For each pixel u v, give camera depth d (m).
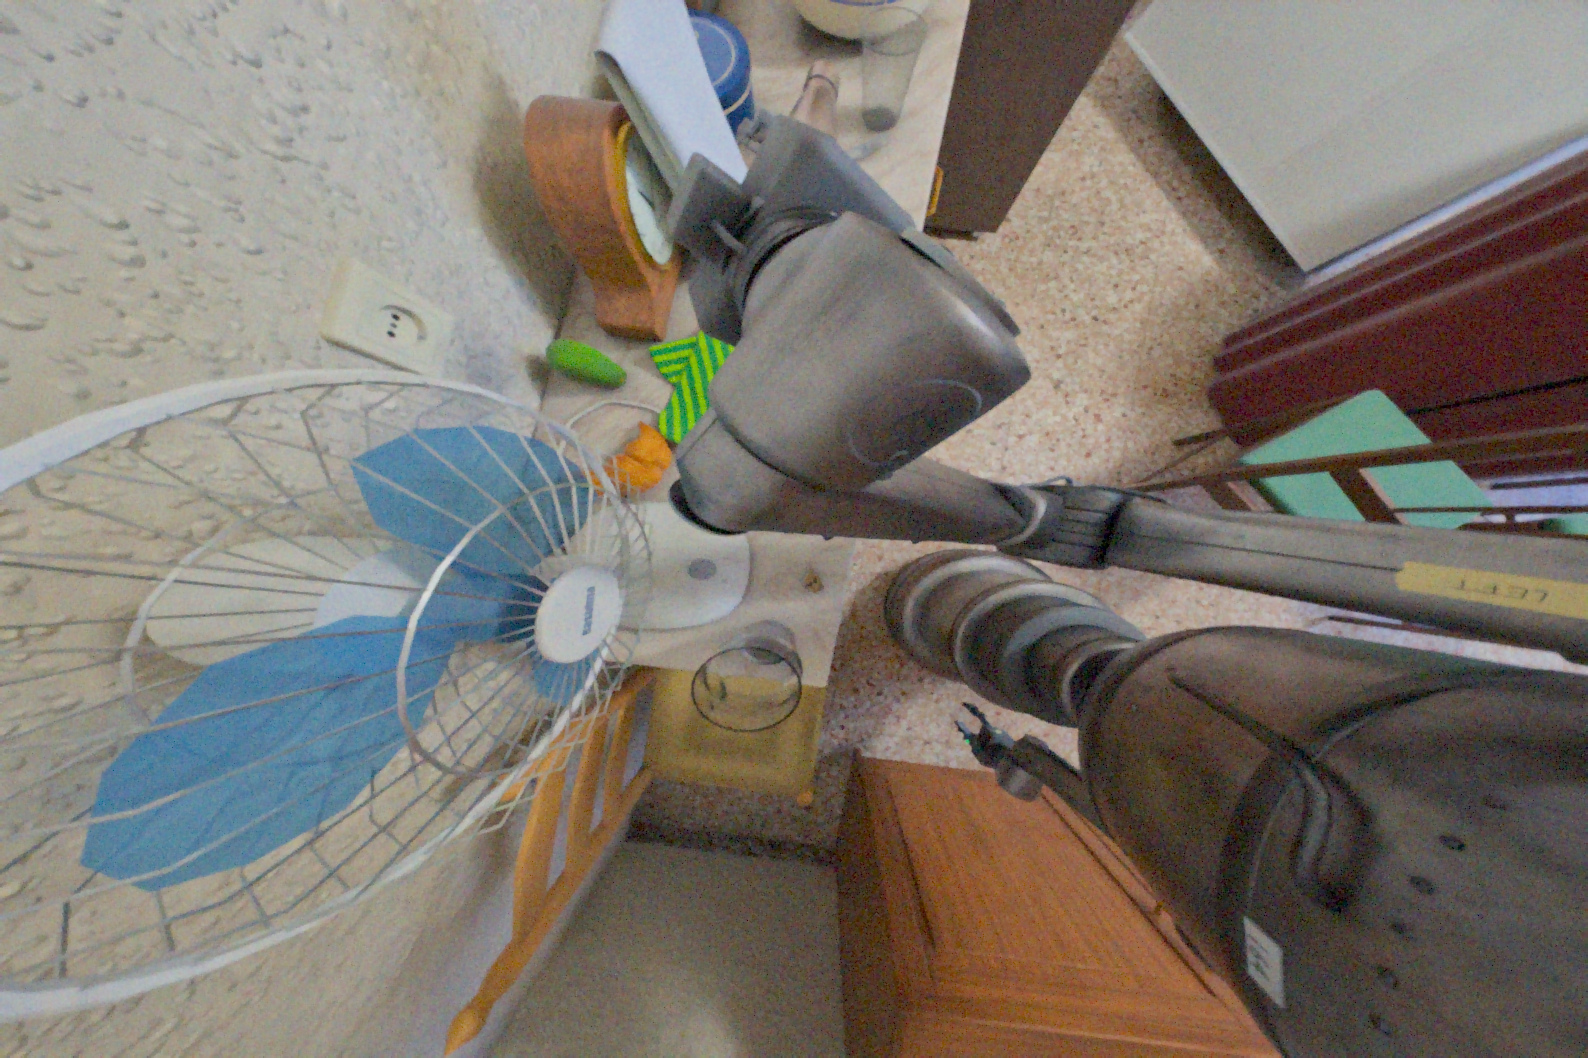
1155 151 1.364
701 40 0.442
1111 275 1.343
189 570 0.173
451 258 0.353
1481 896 0.174
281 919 0.331
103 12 0.182
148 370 0.213
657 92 0.300
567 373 0.444
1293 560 0.245
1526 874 0.169
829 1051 0.762
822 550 0.480
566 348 0.431
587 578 0.207
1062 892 0.792
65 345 0.189
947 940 0.667
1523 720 0.210
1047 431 1.318
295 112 0.245
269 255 0.247
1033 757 0.747
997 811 1.018
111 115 0.189
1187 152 1.364
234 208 0.230
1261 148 1.135
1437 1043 0.169
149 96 0.197
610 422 0.487
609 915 0.966
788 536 0.481
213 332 0.232
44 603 0.198
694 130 0.347
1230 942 0.251
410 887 0.453
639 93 0.292
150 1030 0.267
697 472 0.137
